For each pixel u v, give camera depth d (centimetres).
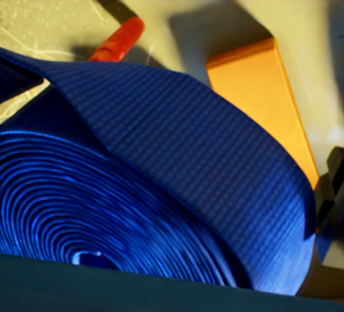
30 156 13.5
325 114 41.9
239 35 40.9
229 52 40.7
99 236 13.9
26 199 14.4
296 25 40.2
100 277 9.0
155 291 8.9
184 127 12.7
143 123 12.5
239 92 40.1
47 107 13.5
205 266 12.5
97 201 13.1
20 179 14.1
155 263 13.3
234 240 11.9
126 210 12.9
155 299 8.8
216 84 40.2
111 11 41.6
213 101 13.3
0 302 8.3
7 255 9.0
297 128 40.8
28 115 13.5
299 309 9.2
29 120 13.2
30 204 14.5
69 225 14.1
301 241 13.5
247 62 39.4
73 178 13.2
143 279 9.1
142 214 12.6
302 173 13.4
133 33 38.7
